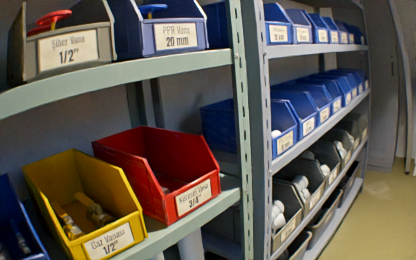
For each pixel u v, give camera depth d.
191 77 1.039
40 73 0.305
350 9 2.019
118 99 0.827
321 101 1.107
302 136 0.890
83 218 0.525
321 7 1.786
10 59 0.389
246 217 0.671
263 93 0.660
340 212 1.578
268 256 0.803
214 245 0.930
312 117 0.942
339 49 1.106
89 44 0.356
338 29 1.150
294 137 0.840
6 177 0.448
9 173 0.567
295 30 0.802
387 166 2.146
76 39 0.339
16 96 0.272
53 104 0.670
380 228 1.459
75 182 0.597
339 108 1.201
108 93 0.799
